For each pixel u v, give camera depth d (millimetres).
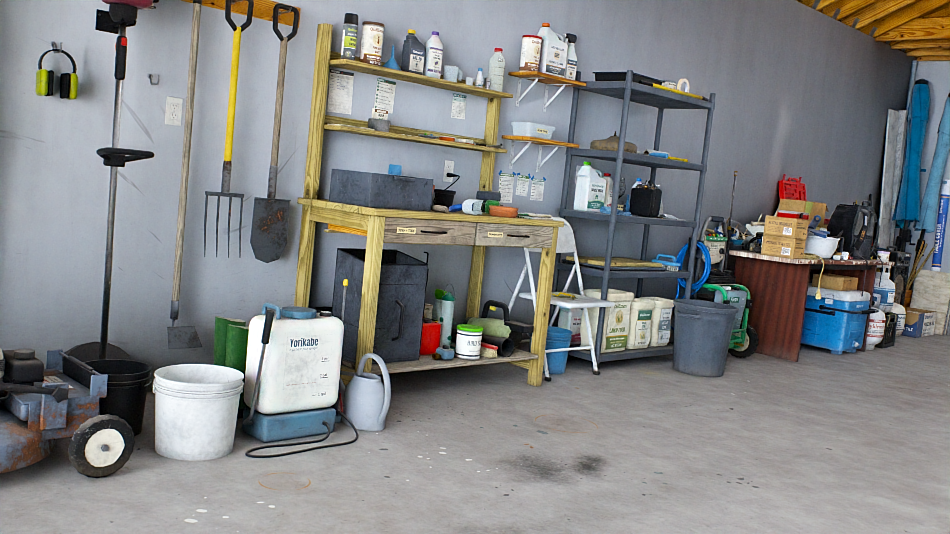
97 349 3534
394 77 4403
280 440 3316
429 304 4687
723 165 6820
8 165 3296
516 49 5077
